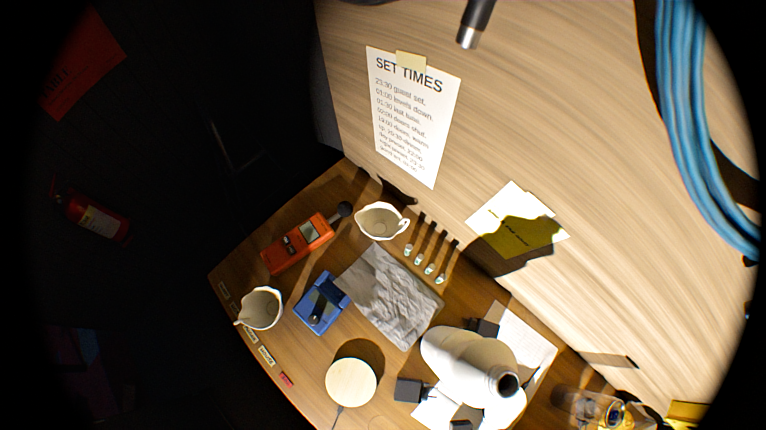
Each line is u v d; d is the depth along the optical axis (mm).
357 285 411
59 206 380
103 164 532
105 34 272
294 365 351
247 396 938
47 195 310
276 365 348
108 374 762
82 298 590
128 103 514
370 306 401
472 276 437
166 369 920
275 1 290
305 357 360
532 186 216
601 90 104
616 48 78
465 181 299
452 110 228
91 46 251
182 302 1152
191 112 802
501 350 184
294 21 307
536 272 307
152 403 774
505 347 189
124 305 916
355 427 303
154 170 792
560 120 146
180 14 466
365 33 224
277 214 493
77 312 561
